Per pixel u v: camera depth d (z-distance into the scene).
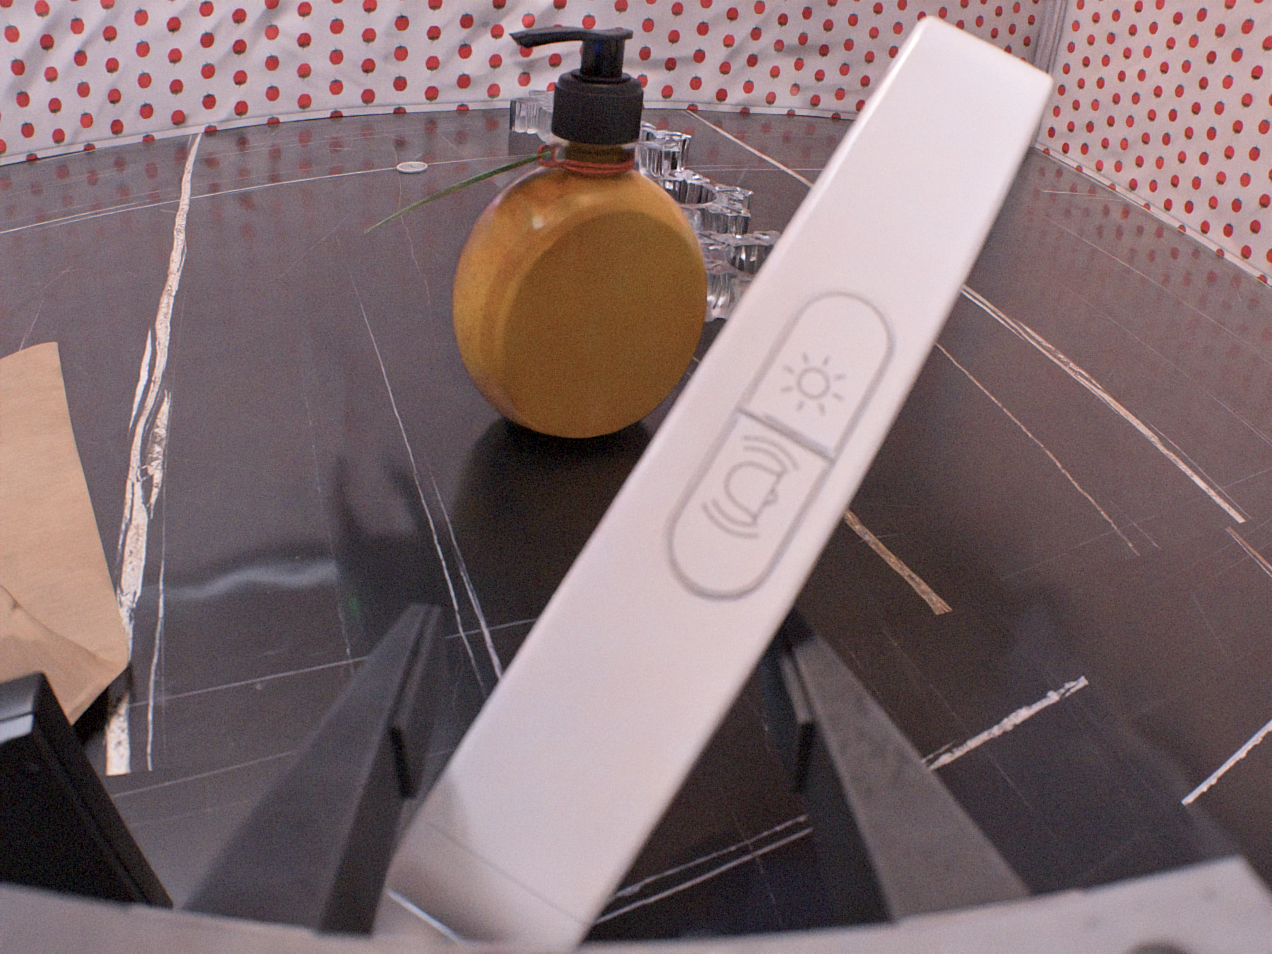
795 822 0.246
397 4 0.758
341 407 0.394
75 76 0.677
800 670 0.120
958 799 0.255
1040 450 0.426
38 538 0.298
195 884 0.207
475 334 0.341
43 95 0.675
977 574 0.343
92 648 0.264
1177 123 0.849
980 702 0.288
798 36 0.915
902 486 0.387
